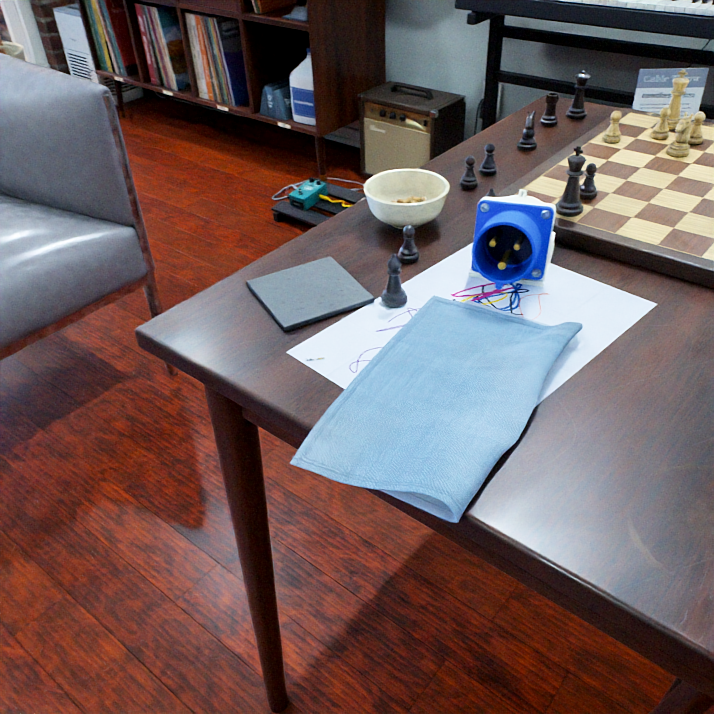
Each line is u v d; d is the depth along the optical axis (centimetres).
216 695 117.6
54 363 190.9
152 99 364.9
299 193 245.0
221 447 78.5
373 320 69.6
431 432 55.5
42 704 117.9
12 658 124.5
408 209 79.8
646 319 68.1
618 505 50.4
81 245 151.3
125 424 170.7
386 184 87.0
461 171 97.1
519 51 241.8
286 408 59.8
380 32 265.0
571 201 80.4
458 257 78.7
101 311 210.2
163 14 289.2
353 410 58.9
